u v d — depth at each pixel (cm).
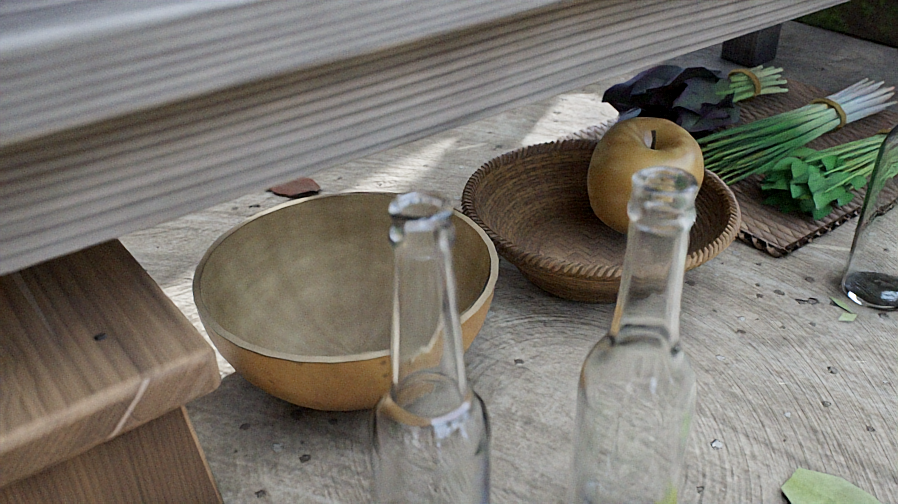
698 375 60.1
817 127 87.7
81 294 44.3
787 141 83.9
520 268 64.8
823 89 105.5
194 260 74.6
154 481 45.5
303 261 65.8
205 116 33.0
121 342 40.7
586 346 63.2
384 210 66.1
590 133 93.4
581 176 78.1
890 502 50.1
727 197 68.4
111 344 40.6
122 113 26.9
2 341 41.0
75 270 46.3
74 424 37.0
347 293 66.2
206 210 82.3
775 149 82.5
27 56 24.4
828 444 54.2
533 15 41.0
